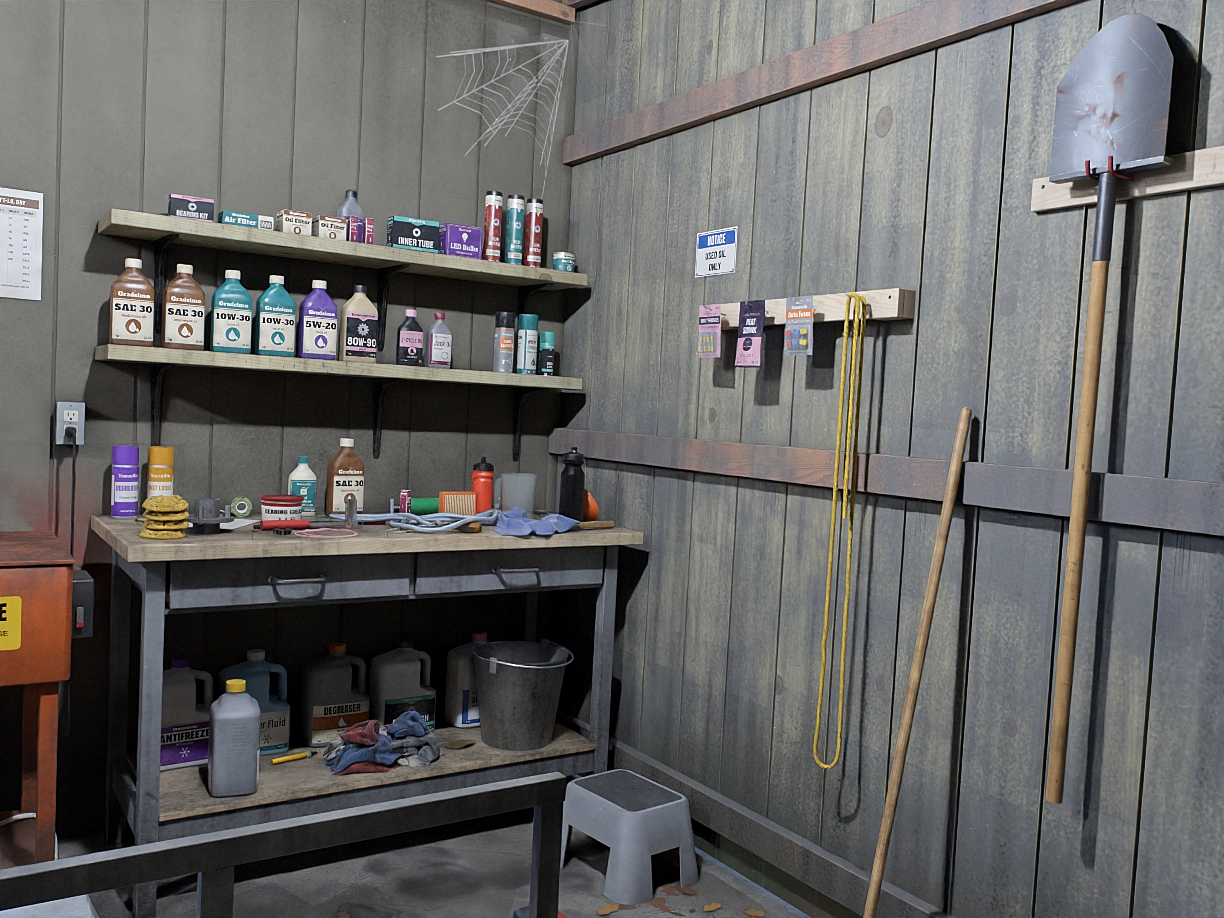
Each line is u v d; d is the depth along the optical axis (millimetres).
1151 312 1874
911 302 2315
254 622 3082
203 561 2443
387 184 3211
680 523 3030
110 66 2763
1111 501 1892
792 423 2645
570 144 3507
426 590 2767
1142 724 1877
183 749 2738
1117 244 1929
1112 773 1923
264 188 3007
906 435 2337
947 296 2249
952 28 2202
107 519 2731
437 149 3294
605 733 3131
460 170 3343
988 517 2154
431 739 2887
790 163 2664
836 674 2506
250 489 3048
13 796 2762
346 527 2787
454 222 3345
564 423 3588
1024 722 2078
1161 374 1857
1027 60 2093
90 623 2416
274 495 2862
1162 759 1846
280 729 2885
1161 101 1798
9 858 2370
